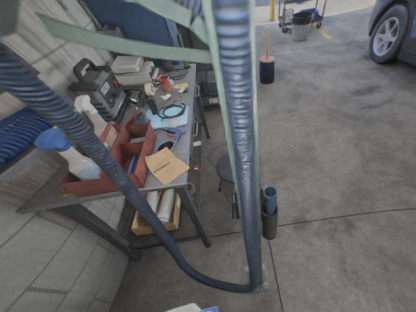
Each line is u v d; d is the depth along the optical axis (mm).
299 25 4424
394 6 3413
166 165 1148
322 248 1683
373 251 1663
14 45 1211
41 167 1140
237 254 1680
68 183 967
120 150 1146
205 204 1999
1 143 1013
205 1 333
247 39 304
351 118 2773
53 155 1194
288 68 3831
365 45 4279
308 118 2819
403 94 3066
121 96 1507
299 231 1782
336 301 1469
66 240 1223
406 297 1507
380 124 2662
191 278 1586
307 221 1839
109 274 1502
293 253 1667
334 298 1478
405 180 2088
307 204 1950
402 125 2628
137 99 1630
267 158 2362
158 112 1443
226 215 1912
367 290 1510
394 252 1662
